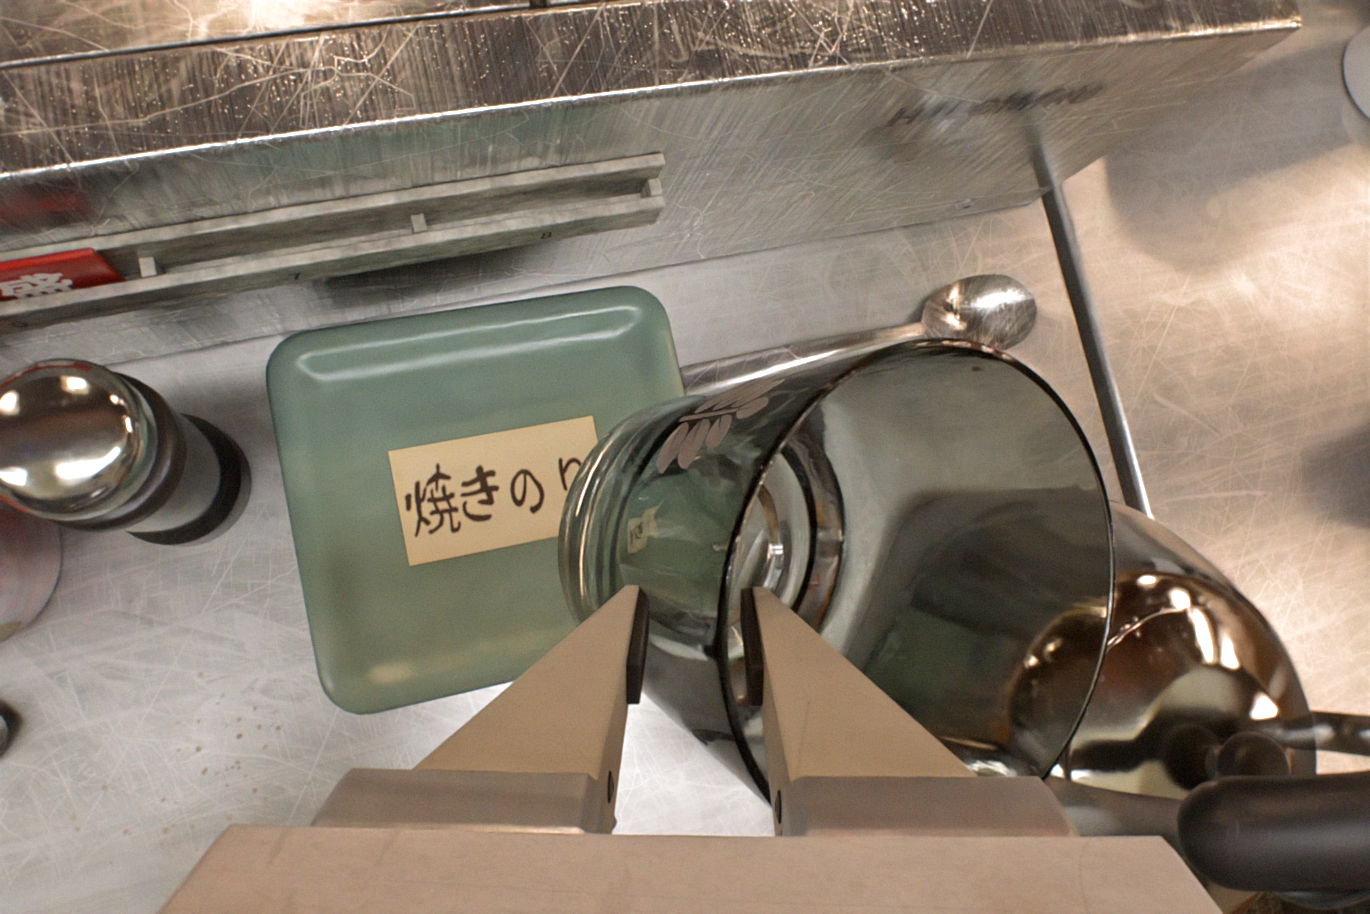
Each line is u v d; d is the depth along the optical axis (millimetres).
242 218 255
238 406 368
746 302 424
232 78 222
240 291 276
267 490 367
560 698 119
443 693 290
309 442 290
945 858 73
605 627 146
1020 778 93
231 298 319
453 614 296
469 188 271
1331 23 532
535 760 102
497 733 109
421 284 356
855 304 437
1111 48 288
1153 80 325
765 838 76
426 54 234
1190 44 299
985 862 73
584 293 316
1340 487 492
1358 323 509
